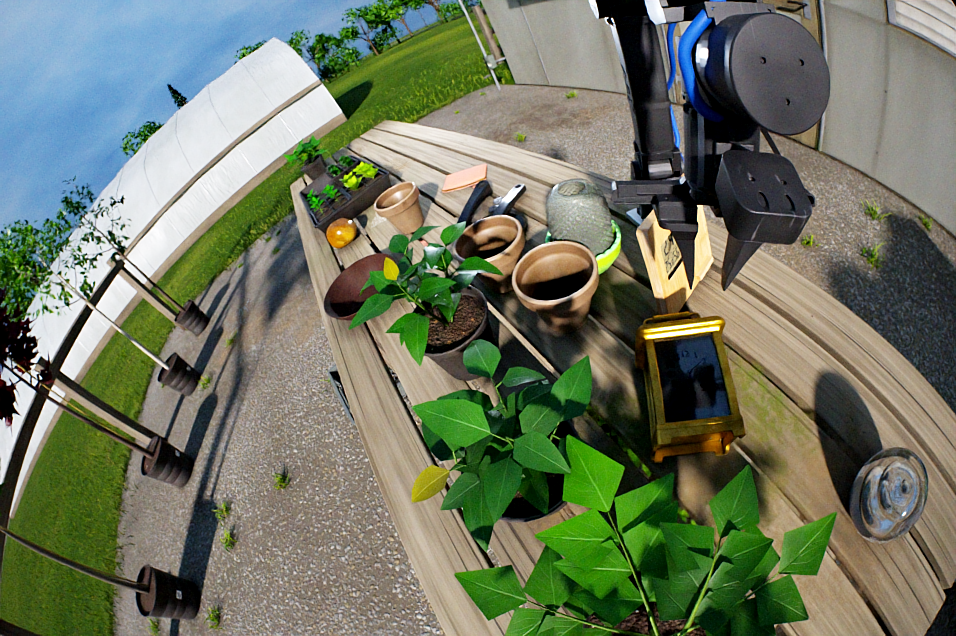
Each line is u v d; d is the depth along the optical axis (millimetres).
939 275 532
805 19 715
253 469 1705
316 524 1348
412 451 483
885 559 121
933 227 596
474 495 266
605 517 329
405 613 990
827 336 296
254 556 1357
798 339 319
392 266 382
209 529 1571
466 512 259
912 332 594
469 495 268
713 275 432
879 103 621
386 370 601
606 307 487
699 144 164
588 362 254
